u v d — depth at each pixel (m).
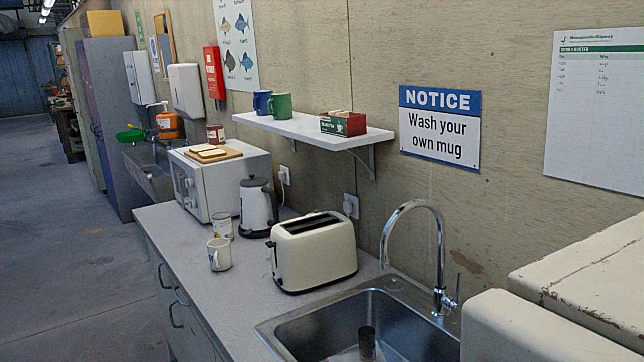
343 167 1.716
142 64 4.054
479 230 1.211
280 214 2.124
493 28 1.046
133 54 4.000
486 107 1.108
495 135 1.103
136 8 4.097
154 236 1.978
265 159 2.119
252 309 1.388
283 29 1.884
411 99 1.321
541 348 0.340
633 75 0.820
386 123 1.446
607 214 0.915
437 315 1.279
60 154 8.225
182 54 3.185
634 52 0.811
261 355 1.182
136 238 4.331
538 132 1.005
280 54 1.953
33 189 6.173
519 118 1.038
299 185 2.063
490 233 1.181
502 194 1.123
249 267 1.647
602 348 0.330
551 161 0.990
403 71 1.329
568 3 0.893
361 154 1.599
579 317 0.376
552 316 0.369
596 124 0.893
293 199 2.148
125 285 3.479
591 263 0.438
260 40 2.089
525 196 1.068
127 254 4.005
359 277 1.526
